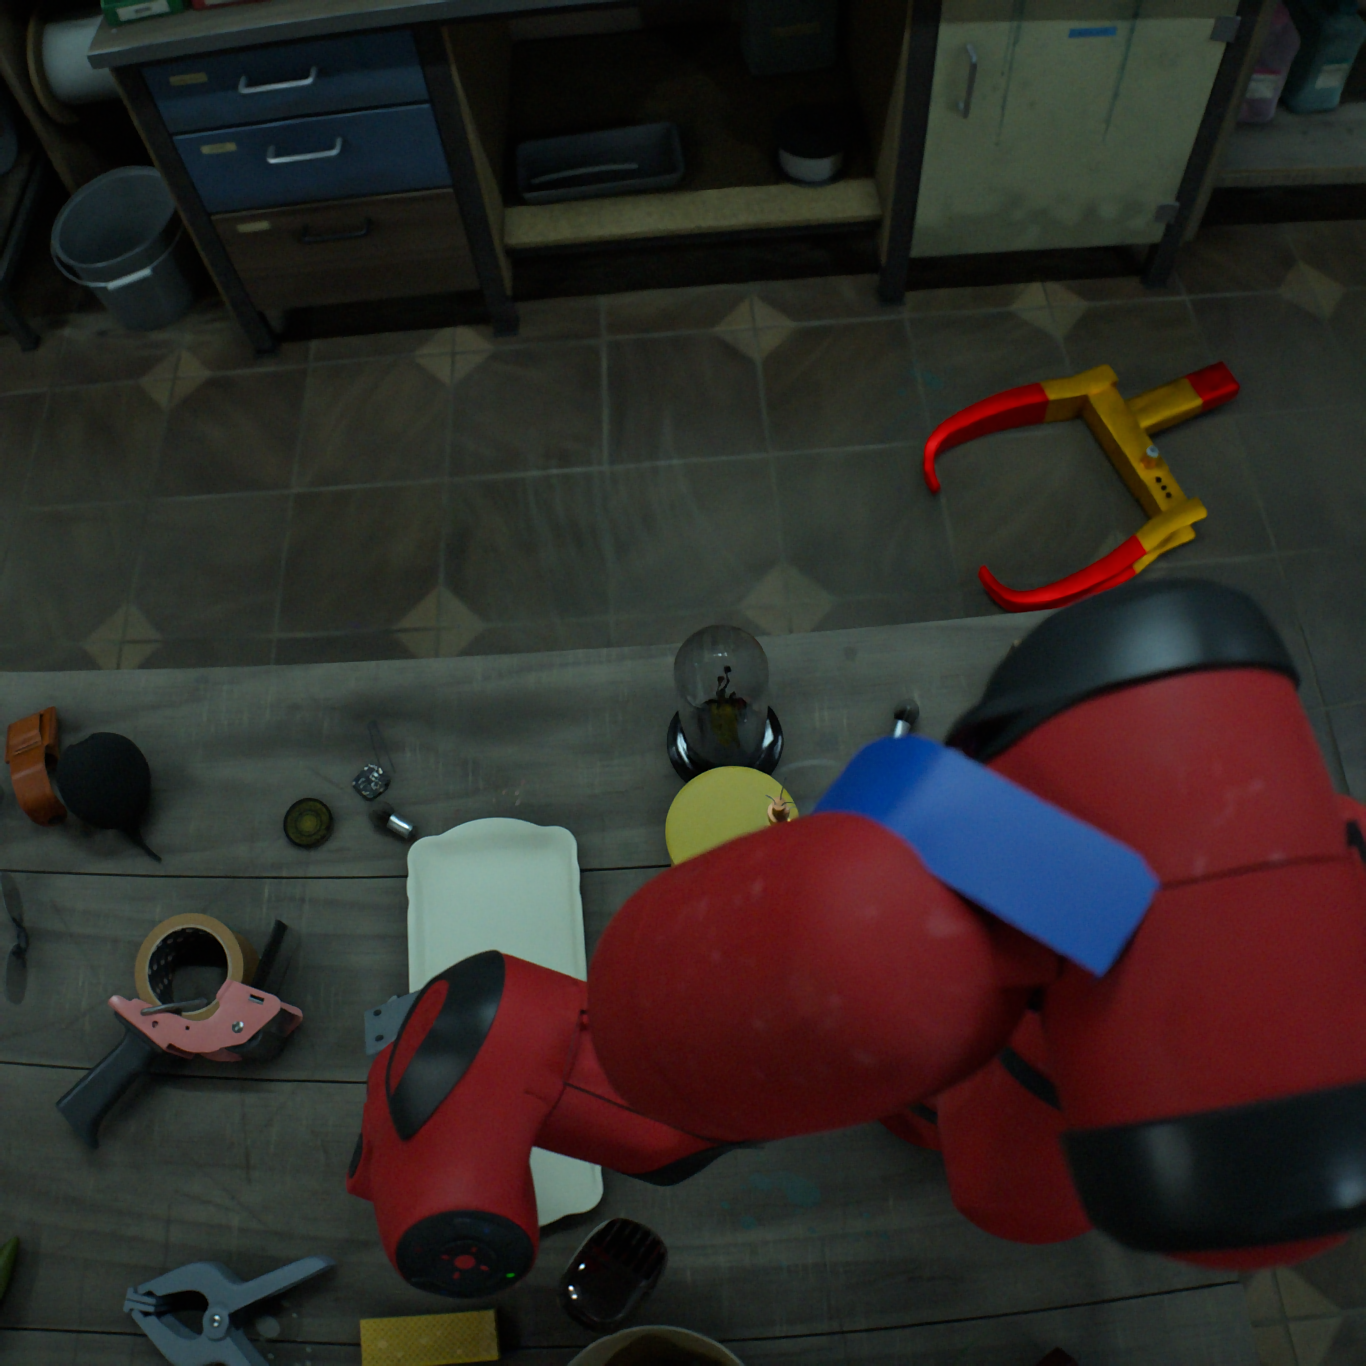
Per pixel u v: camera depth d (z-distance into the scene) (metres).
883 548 2.018
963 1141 0.558
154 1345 0.796
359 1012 0.951
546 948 0.969
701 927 0.364
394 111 1.866
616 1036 0.393
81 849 1.044
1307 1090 0.271
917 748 0.364
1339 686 1.796
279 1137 0.891
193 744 1.101
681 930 0.373
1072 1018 0.317
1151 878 0.312
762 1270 0.813
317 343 2.365
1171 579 0.371
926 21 1.760
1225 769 0.321
